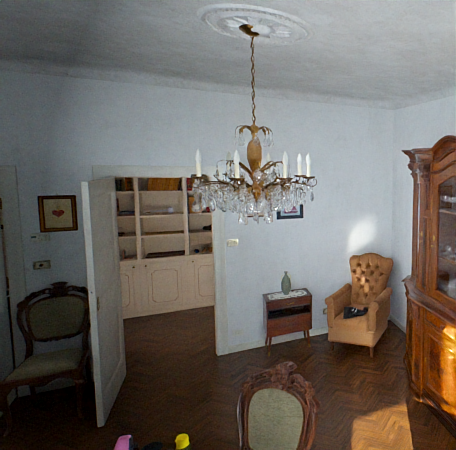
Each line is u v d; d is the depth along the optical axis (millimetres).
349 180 4985
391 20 2206
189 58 3167
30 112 3406
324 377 3989
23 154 3409
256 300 4543
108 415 3325
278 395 2188
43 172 3488
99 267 3209
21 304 3395
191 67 3482
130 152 3796
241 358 4327
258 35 2381
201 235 5712
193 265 5676
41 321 3445
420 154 3543
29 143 3422
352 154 4971
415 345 3696
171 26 2400
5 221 3385
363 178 5082
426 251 3590
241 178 2095
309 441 2070
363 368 4181
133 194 5506
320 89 4404
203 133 4098
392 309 5433
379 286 4839
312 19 2221
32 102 3406
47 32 2580
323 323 4997
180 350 4472
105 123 3676
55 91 3475
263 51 2907
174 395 3626
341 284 5071
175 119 3958
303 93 4541
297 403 2142
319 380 3933
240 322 4476
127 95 3740
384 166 5221
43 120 3454
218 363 4210
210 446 2997
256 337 4584
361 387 3829
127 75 3703
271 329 4356
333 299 4474
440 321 3325
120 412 3367
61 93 3497
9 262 3424
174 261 5551
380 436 3152
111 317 3505
